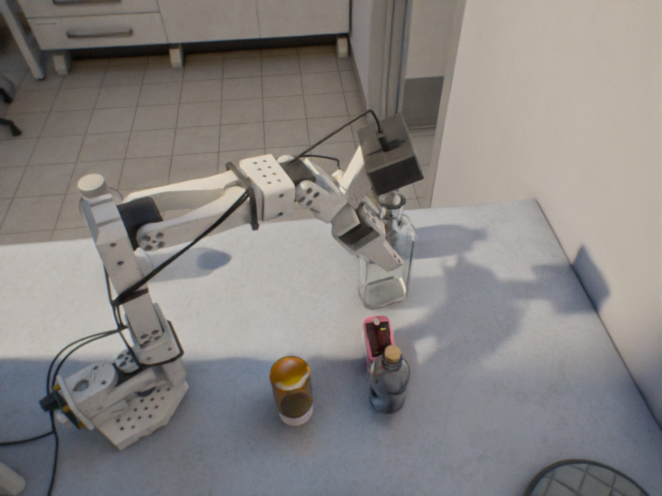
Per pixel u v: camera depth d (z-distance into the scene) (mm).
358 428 549
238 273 687
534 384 581
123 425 537
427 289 668
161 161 2238
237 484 513
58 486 514
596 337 620
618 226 589
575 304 651
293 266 694
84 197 575
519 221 747
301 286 672
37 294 667
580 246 672
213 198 446
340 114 2459
